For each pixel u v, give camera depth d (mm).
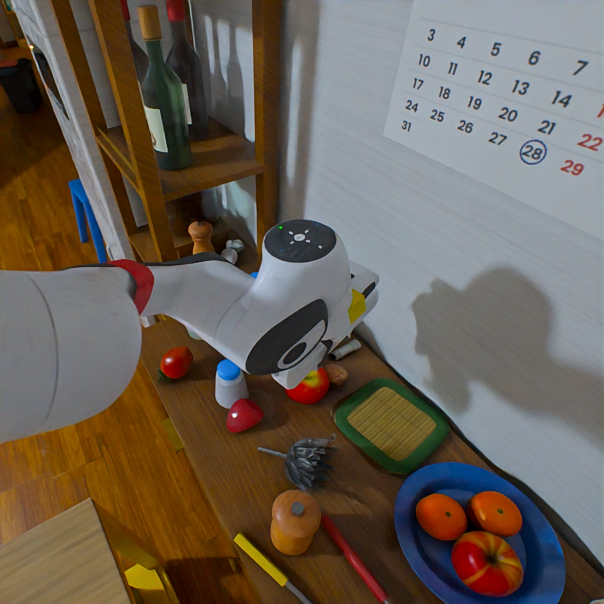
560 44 354
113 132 1012
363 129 614
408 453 668
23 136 3836
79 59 875
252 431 725
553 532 557
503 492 602
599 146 360
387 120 559
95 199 1444
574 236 414
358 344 822
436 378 705
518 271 485
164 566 1218
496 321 544
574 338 458
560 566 531
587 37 336
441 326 641
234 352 415
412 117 521
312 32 621
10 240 2627
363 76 570
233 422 714
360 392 753
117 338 248
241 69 847
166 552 1315
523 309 500
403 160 571
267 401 765
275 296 398
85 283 262
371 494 636
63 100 1069
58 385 218
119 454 1561
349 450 688
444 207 542
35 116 4190
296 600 548
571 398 492
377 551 581
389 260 688
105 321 244
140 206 1319
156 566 1170
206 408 764
